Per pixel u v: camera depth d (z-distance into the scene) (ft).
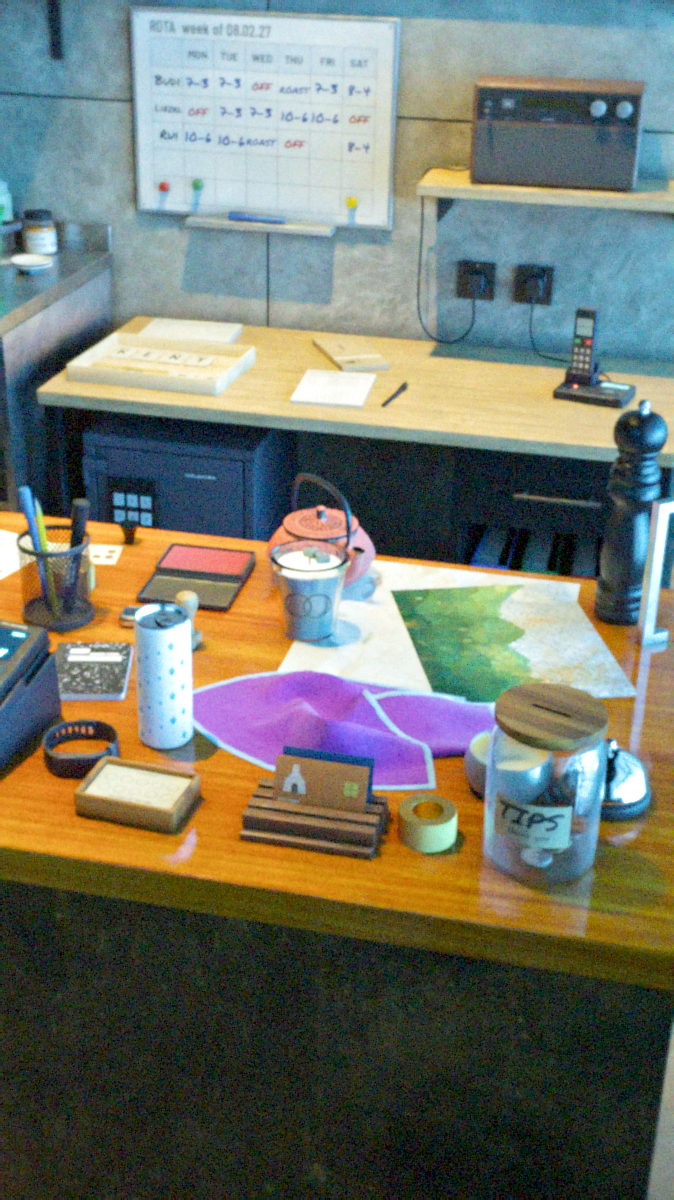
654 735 4.964
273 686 5.117
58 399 10.113
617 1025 4.153
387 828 4.445
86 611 5.663
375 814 4.398
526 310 11.135
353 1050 4.409
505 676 5.297
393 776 4.692
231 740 4.863
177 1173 4.792
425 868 4.271
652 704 5.150
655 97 10.316
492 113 9.983
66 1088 4.743
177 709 4.754
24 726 4.761
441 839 4.336
